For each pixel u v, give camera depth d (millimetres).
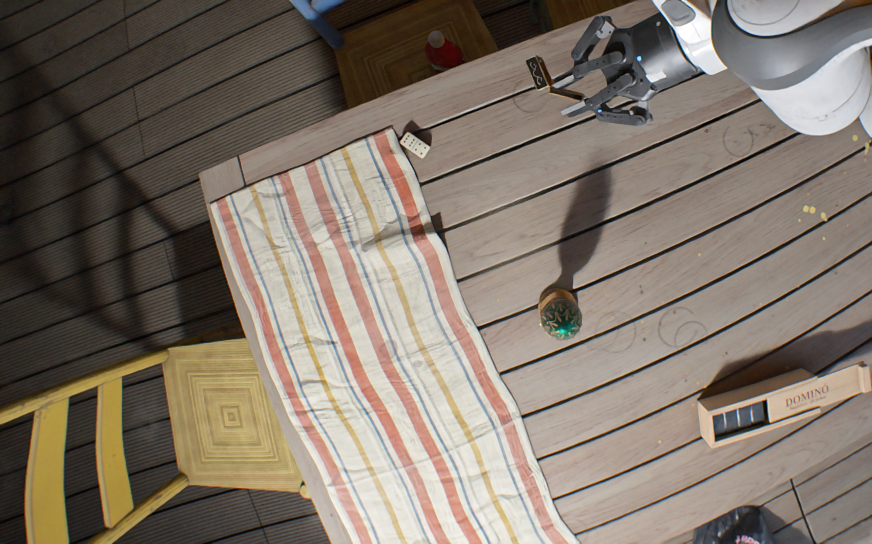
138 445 1320
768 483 642
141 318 1406
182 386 954
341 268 721
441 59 946
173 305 1415
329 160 752
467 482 654
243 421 942
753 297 706
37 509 654
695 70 450
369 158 752
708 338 697
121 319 1403
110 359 1375
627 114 508
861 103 329
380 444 667
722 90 769
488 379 687
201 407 945
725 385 680
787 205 732
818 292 703
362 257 720
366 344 698
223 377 961
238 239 729
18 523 1270
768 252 732
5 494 1286
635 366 690
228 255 723
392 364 692
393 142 754
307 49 1579
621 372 689
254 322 703
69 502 1281
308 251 726
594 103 530
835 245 718
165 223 1470
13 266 1436
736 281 712
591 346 697
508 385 687
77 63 1588
